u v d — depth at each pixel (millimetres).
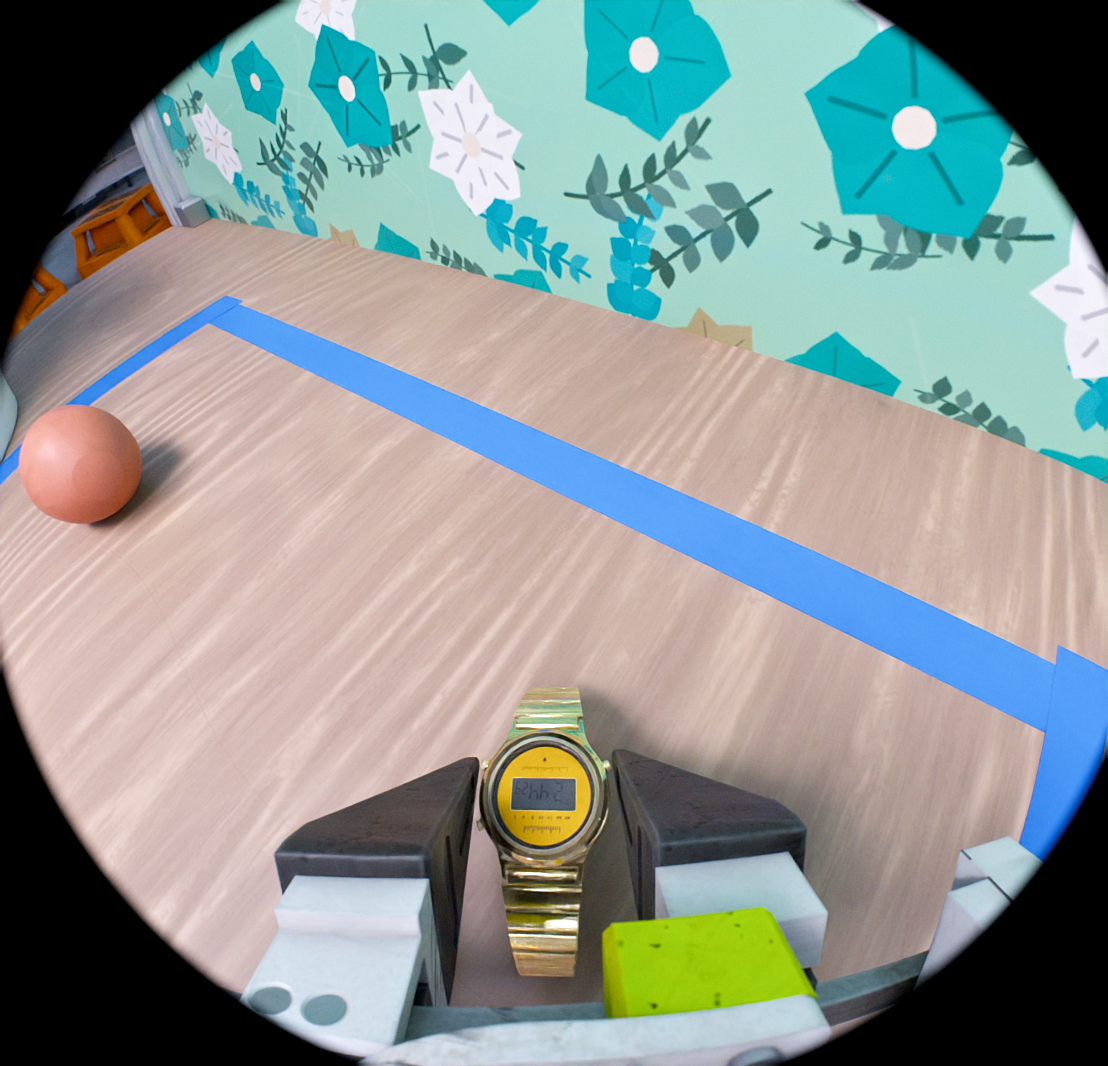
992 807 135
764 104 193
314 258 413
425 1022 57
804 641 176
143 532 231
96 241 2208
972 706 155
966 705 156
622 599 191
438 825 88
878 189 192
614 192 262
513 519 219
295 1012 52
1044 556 187
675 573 197
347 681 179
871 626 176
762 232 233
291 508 233
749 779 150
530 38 223
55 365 358
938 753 148
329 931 68
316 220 426
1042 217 159
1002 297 190
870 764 148
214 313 369
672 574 197
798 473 224
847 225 209
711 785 103
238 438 269
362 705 173
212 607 202
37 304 1972
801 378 265
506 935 128
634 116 227
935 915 119
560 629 186
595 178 262
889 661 168
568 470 235
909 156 176
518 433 253
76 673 185
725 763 153
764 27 171
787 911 66
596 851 141
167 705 175
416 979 63
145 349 347
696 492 221
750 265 248
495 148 281
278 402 286
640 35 198
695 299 280
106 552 225
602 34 206
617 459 237
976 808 136
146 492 249
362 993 57
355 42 273
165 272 443
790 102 187
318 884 74
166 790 156
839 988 67
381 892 73
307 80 314
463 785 113
